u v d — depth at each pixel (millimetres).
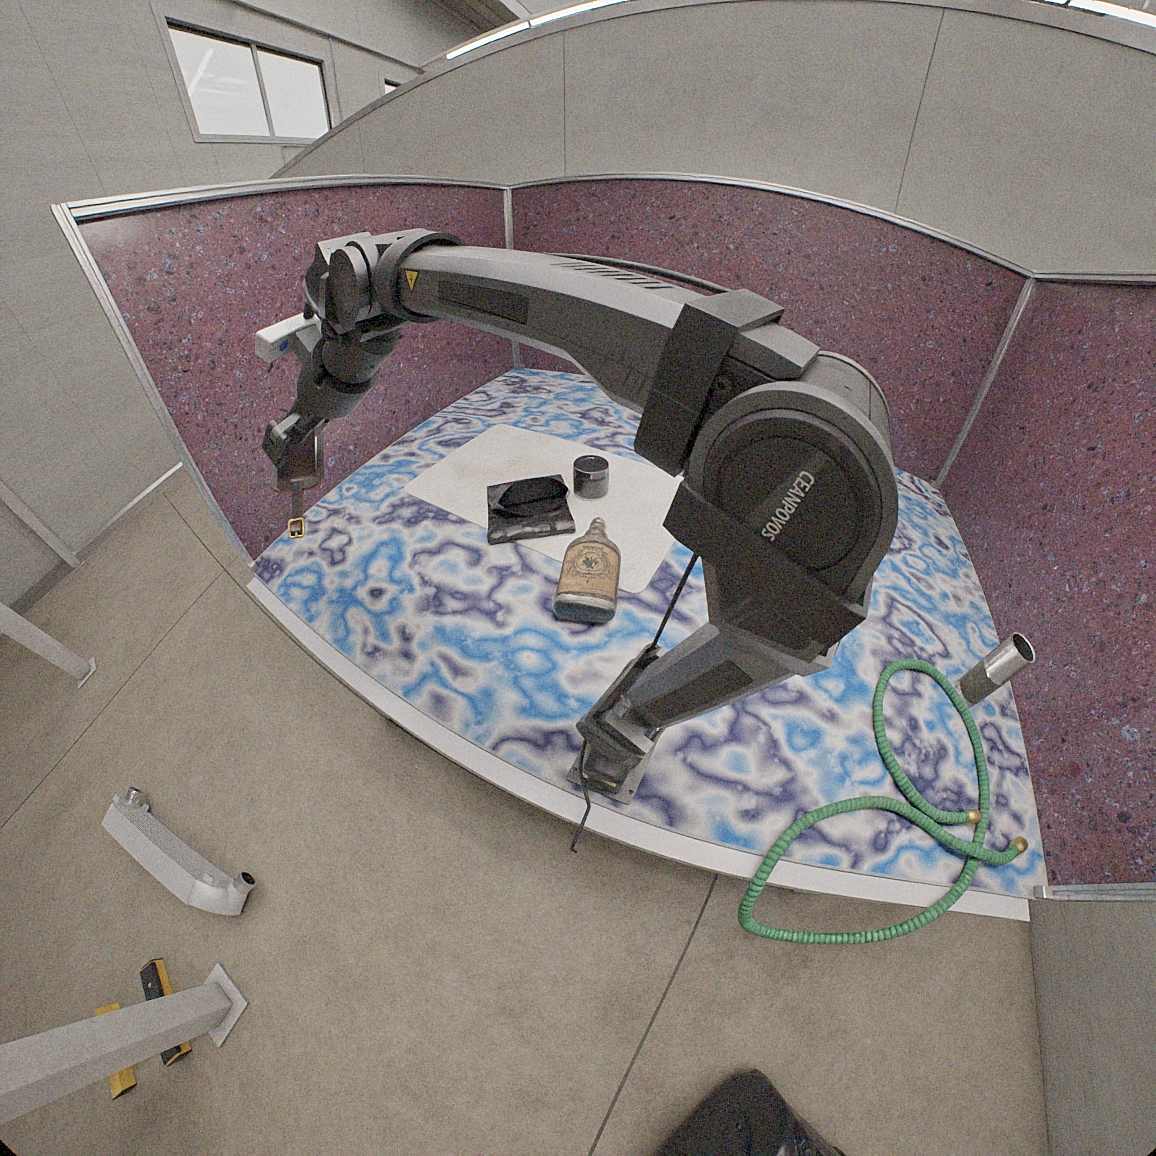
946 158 395
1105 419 245
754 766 397
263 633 1405
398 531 693
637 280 114
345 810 936
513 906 786
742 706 456
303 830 850
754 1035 450
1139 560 189
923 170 453
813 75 404
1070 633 292
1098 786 171
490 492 742
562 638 536
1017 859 211
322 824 882
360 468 866
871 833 305
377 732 1157
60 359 1140
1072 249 335
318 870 764
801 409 74
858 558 82
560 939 715
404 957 622
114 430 1814
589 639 535
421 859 863
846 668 481
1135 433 194
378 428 879
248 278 388
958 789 309
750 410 83
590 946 699
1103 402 245
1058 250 362
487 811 1001
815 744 406
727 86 519
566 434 937
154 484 2410
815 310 767
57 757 678
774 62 416
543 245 951
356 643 518
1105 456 250
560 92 668
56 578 1496
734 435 89
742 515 101
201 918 520
